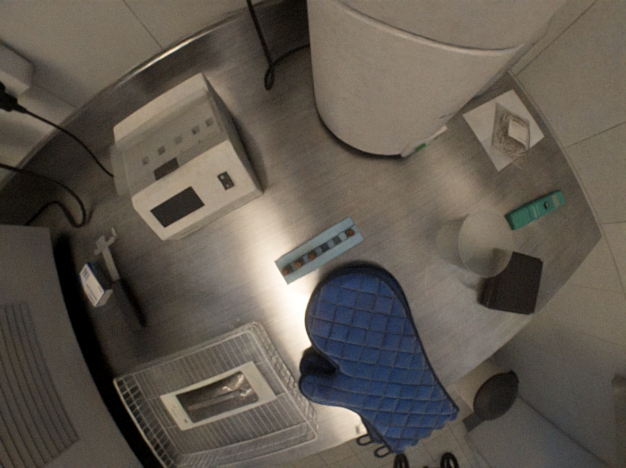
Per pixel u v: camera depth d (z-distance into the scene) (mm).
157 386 270
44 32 156
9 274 193
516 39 115
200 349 251
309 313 261
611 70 216
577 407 459
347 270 277
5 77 132
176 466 232
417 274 317
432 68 149
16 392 124
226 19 300
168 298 305
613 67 211
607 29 192
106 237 324
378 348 245
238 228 331
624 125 229
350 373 238
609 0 167
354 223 333
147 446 238
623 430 192
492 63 140
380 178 348
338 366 248
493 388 689
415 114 216
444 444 915
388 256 323
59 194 340
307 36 410
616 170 268
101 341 281
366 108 230
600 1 179
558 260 315
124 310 280
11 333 159
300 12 347
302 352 292
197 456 233
